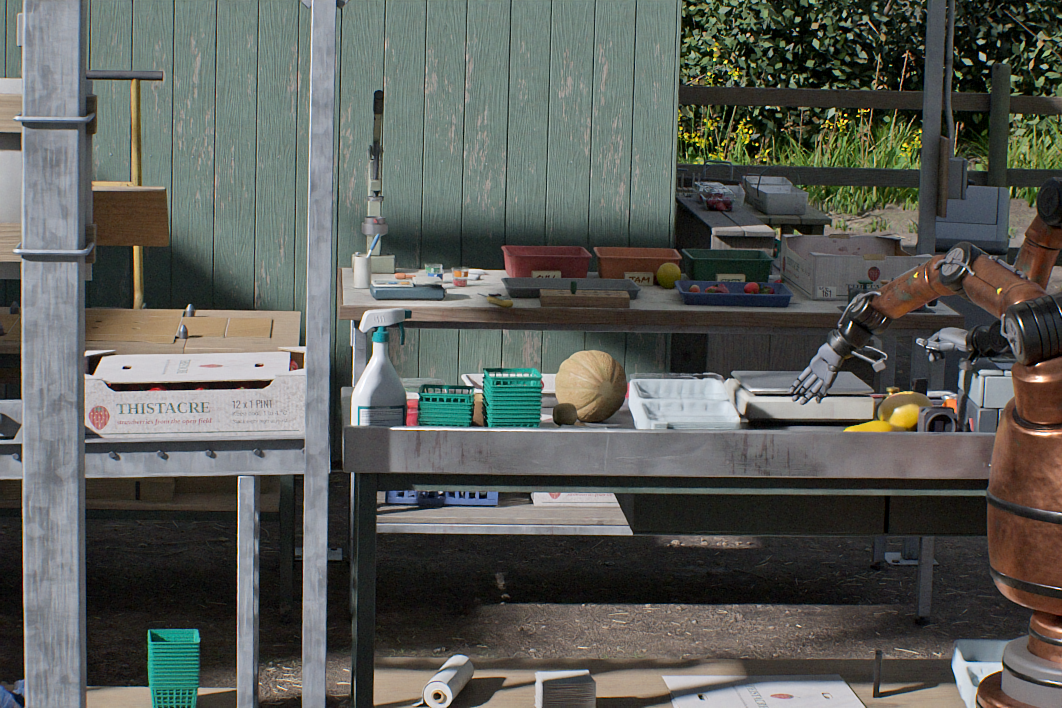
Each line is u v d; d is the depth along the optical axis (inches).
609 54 354.24
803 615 293.42
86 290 354.32
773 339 364.55
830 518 214.31
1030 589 190.62
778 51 753.81
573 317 280.62
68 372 109.19
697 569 313.24
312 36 195.70
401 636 280.87
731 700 222.92
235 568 307.16
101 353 220.94
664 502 213.13
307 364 199.51
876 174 499.38
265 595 295.57
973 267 196.96
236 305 356.08
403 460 203.88
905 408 215.06
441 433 203.75
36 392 109.23
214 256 354.90
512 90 354.13
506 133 354.93
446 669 222.08
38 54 107.07
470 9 352.01
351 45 351.71
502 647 277.98
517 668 231.82
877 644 282.23
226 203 353.84
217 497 286.23
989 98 498.61
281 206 354.37
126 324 291.65
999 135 496.68
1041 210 206.48
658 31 354.25
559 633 283.84
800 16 748.89
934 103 310.11
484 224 356.64
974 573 313.87
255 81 351.57
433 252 356.74
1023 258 209.09
